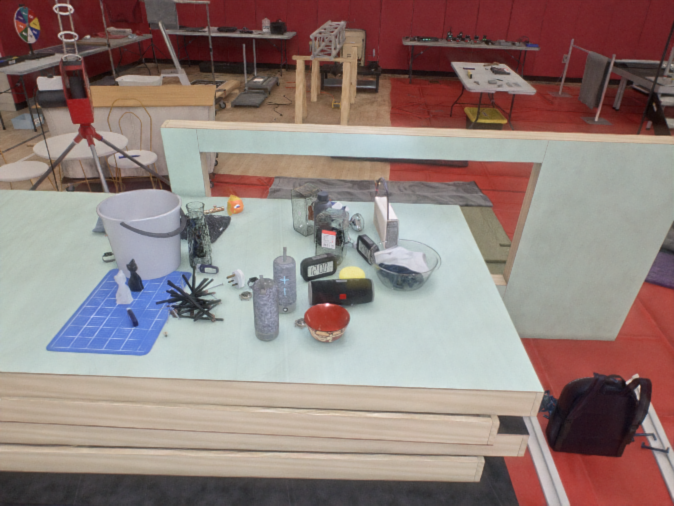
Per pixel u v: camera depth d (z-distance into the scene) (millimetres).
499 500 1471
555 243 2529
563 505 1968
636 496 2044
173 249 1761
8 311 1579
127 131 4320
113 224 1630
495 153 2251
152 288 1709
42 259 1859
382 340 1508
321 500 1455
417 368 1406
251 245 1998
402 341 1507
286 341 1492
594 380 1956
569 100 8568
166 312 1594
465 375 1387
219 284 1737
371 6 9621
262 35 9290
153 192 1844
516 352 1478
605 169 2287
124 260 1708
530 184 2408
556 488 2034
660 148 2222
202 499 1447
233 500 1447
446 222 2232
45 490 1456
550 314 2810
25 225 2092
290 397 1371
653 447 2226
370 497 1468
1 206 2246
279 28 9353
